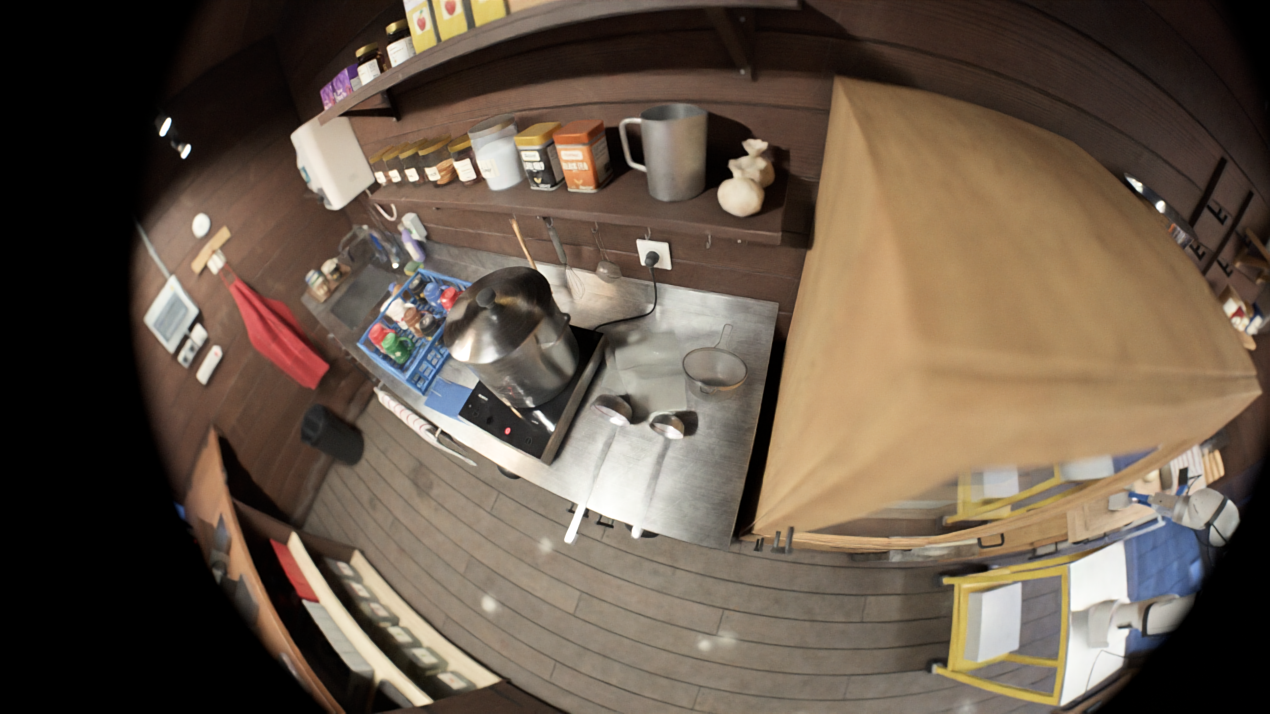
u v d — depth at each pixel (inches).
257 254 27.94
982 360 3.93
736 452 26.55
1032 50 12.26
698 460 26.11
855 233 9.39
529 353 23.17
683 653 30.89
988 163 9.04
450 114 26.94
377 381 63.14
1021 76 13.76
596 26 19.28
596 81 22.43
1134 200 8.60
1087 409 2.99
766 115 21.69
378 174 27.93
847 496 7.58
